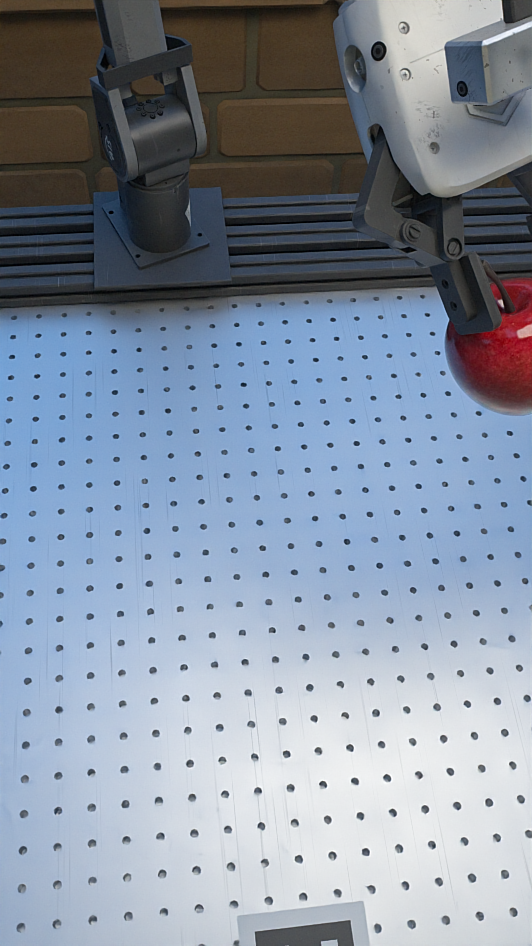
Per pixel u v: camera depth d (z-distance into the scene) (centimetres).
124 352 88.3
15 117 152.0
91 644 73.2
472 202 97.2
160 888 63.4
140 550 77.2
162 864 64.3
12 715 69.4
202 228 92.6
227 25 141.4
